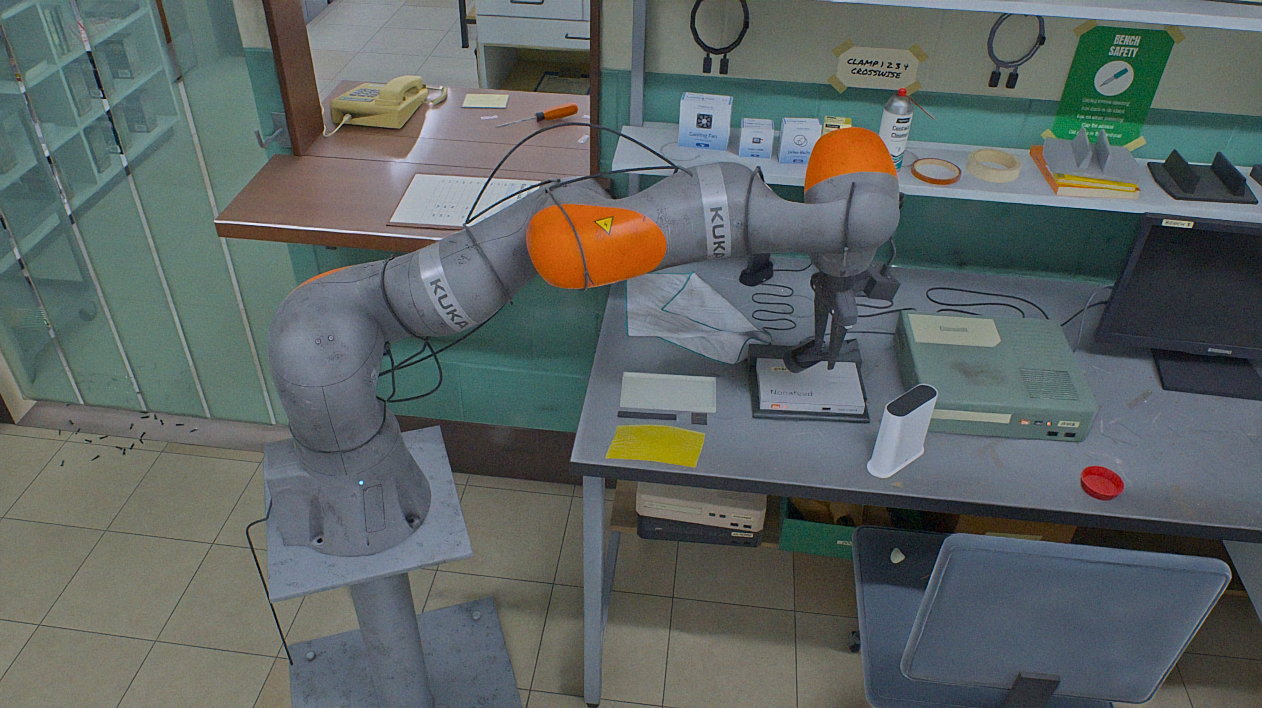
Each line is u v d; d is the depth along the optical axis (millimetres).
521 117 2253
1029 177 1762
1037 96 1798
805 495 1550
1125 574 1302
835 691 2130
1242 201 1691
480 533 2480
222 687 2108
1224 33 1683
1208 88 1747
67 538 2436
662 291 1967
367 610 1762
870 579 1846
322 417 1381
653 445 1603
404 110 2189
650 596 2330
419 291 1335
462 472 2647
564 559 2417
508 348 2349
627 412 1660
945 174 1764
